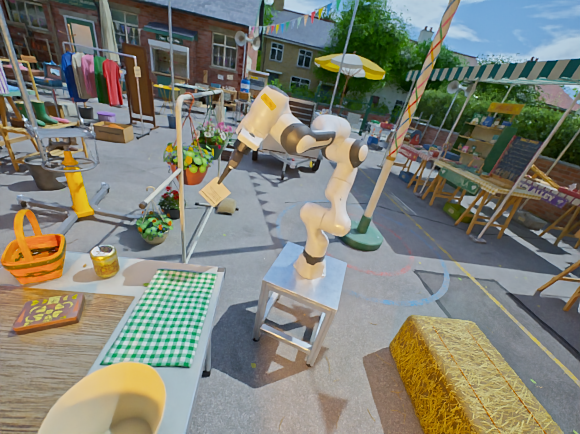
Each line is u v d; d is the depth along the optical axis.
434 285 2.237
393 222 3.307
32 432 0.444
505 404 1.022
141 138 4.466
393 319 1.780
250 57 10.798
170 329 0.669
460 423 0.975
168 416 0.506
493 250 3.135
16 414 0.461
